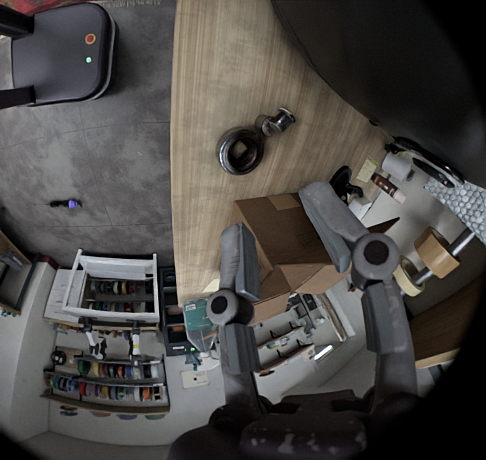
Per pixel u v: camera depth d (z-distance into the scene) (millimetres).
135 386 845
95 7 276
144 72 702
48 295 1286
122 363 1027
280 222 171
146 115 869
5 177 791
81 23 303
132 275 1564
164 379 1048
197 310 421
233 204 210
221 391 949
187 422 634
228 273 53
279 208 190
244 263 53
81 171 989
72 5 233
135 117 861
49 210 1118
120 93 747
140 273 1554
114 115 821
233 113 135
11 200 932
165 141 1002
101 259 1486
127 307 1503
